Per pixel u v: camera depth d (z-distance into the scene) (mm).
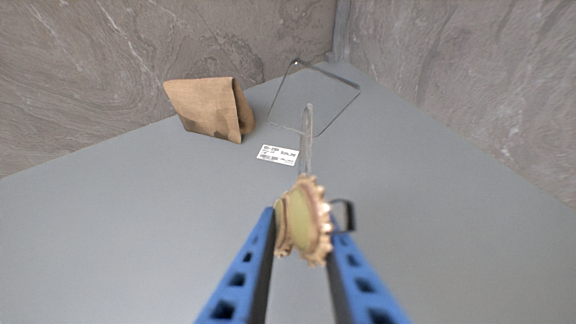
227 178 289
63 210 299
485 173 235
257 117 365
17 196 334
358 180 255
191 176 302
